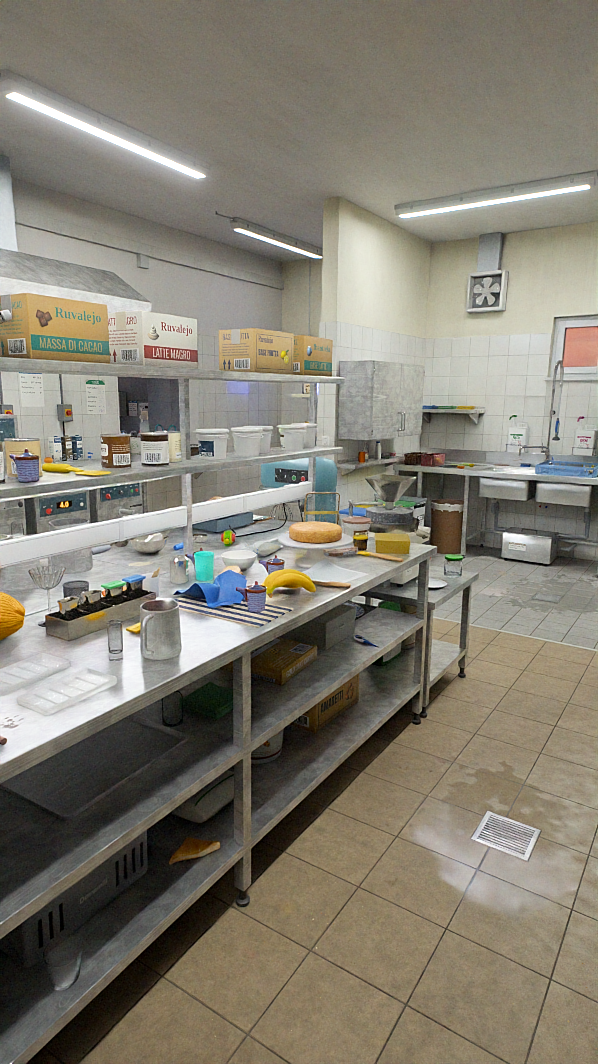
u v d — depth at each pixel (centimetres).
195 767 186.0
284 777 239.1
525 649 421.1
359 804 260.0
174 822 213.8
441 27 291.0
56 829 159.7
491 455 688.9
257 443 282.4
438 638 438.1
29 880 143.4
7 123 399.8
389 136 409.6
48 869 146.6
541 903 211.6
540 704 346.3
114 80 342.4
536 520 676.0
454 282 683.5
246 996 178.2
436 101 361.8
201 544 305.8
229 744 198.2
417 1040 167.1
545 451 652.3
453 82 340.4
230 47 308.5
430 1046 165.7
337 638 279.5
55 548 215.8
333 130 401.1
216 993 179.0
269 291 778.5
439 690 360.9
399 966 187.8
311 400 338.5
